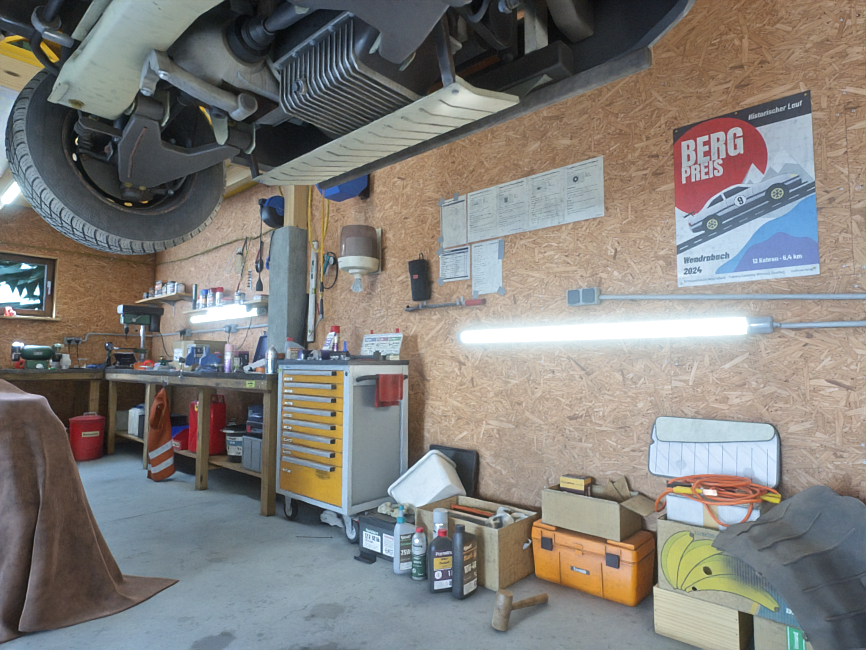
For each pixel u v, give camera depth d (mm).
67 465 2049
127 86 1321
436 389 3098
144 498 3581
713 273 2107
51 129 1543
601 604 2025
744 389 2010
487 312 2873
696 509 1807
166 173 1686
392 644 1733
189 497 3611
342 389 2744
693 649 1708
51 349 5250
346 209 3797
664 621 1795
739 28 2094
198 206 1861
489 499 2794
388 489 2782
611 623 1877
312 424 2855
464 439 2933
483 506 2597
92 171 1686
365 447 2788
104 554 2164
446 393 3043
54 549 1894
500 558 2147
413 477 2752
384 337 3201
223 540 2741
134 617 1911
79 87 1294
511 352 2750
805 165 1916
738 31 2096
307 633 1802
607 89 2465
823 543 1459
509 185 2817
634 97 2373
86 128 1440
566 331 2466
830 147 1870
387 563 2433
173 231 1790
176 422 4853
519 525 2262
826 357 1844
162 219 1772
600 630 1828
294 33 1303
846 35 1857
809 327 1866
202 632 1806
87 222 1603
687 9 1242
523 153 2770
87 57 1214
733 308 2052
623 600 2019
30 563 1856
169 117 1583
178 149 1608
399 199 3414
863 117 1811
